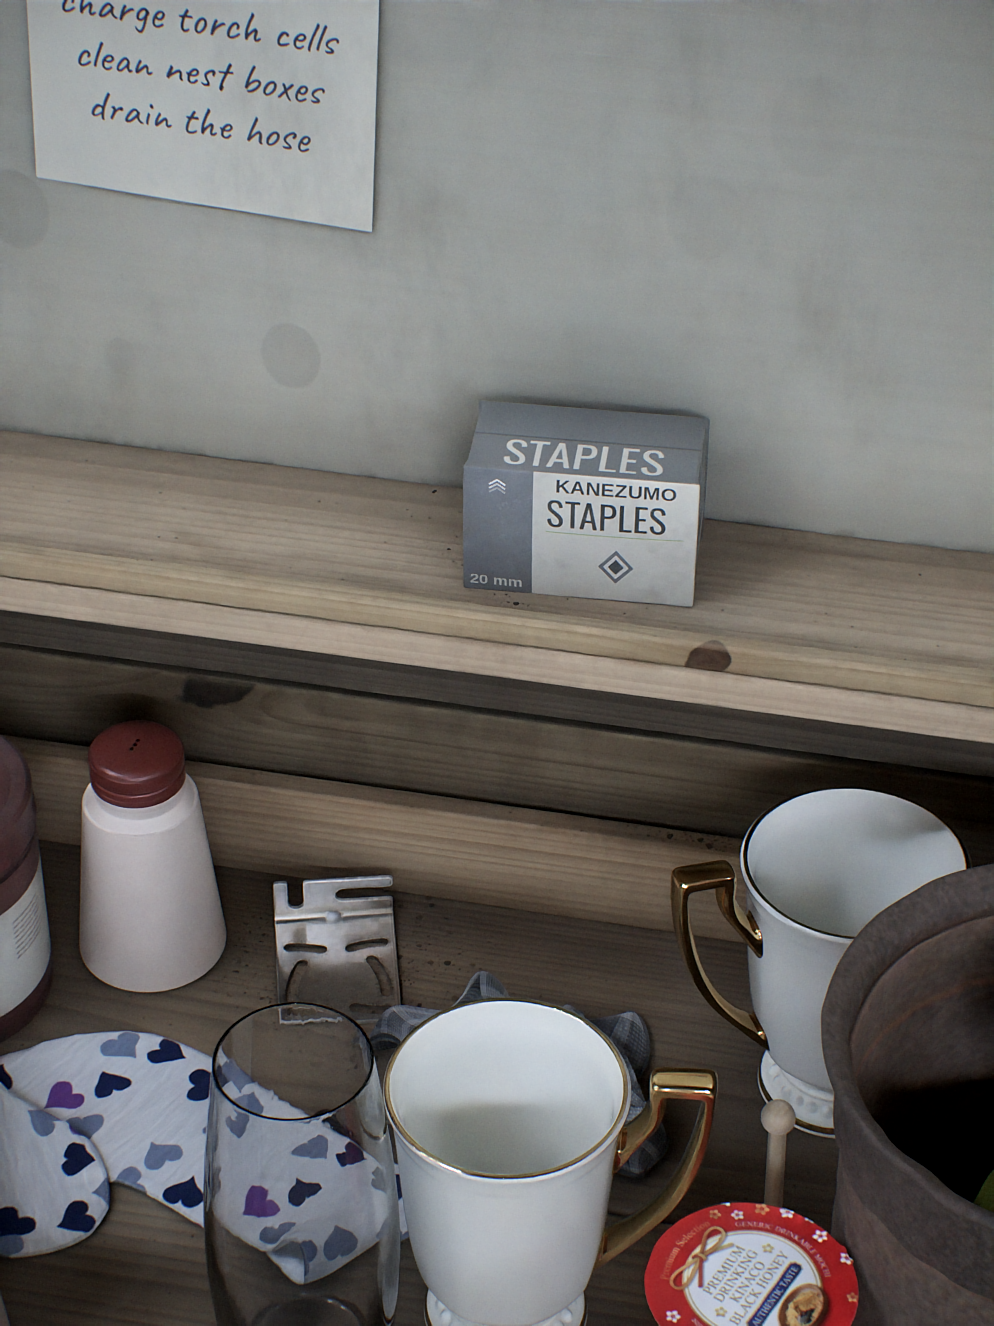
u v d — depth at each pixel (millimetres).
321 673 1291
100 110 1110
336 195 1111
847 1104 997
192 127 1106
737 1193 1210
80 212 1141
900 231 1075
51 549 1132
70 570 1129
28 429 1210
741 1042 1271
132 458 1197
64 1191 1207
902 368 1109
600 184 1087
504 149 1087
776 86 1050
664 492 1094
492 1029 1124
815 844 1219
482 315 1132
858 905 1238
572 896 1318
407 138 1092
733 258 1095
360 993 1290
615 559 1114
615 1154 1094
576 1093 1128
